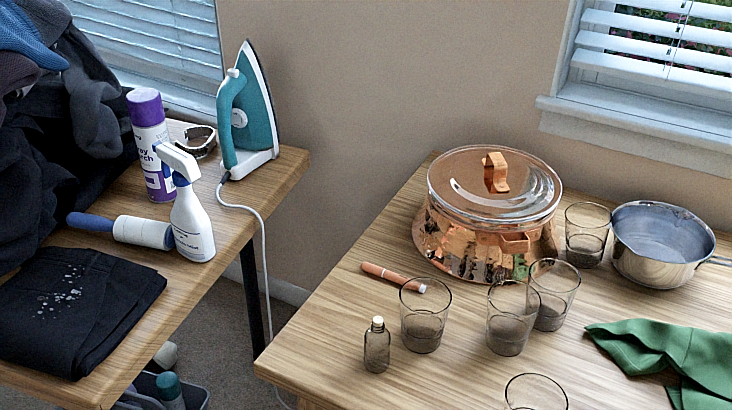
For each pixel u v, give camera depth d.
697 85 1.195
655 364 0.974
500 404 0.945
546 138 1.380
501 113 1.399
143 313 1.101
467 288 1.133
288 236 1.974
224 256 1.242
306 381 0.972
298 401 1.072
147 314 1.103
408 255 1.200
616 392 0.965
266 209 1.376
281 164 1.472
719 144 1.186
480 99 1.405
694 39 1.158
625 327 1.024
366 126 1.597
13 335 1.008
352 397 0.950
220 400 1.841
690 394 0.935
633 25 1.201
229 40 1.660
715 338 0.963
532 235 1.106
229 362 1.947
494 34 1.311
